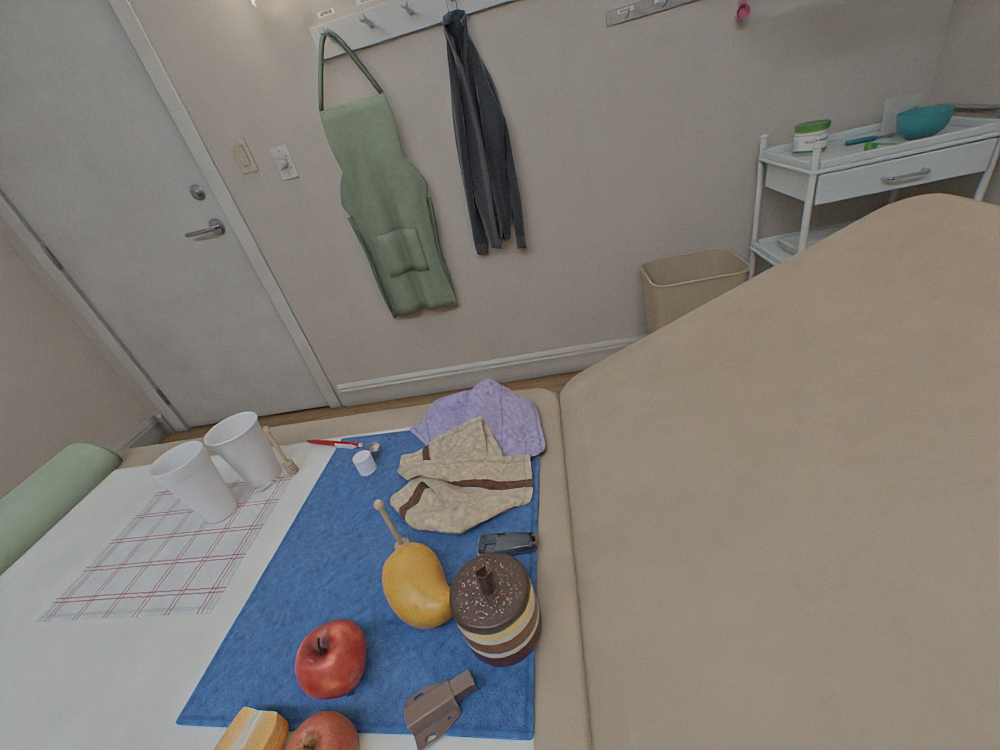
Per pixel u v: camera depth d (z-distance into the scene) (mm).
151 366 2287
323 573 591
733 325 649
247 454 743
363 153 1581
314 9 1414
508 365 2108
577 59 1440
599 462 619
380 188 1654
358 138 1559
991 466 342
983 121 1197
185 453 721
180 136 1655
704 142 1547
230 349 2191
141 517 795
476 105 1493
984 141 1160
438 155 1629
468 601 428
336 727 389
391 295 1918
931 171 1206
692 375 627
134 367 2277
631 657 407
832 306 557
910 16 1326
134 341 2204
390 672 462
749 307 656
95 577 691
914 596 316
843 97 1448
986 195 1291
